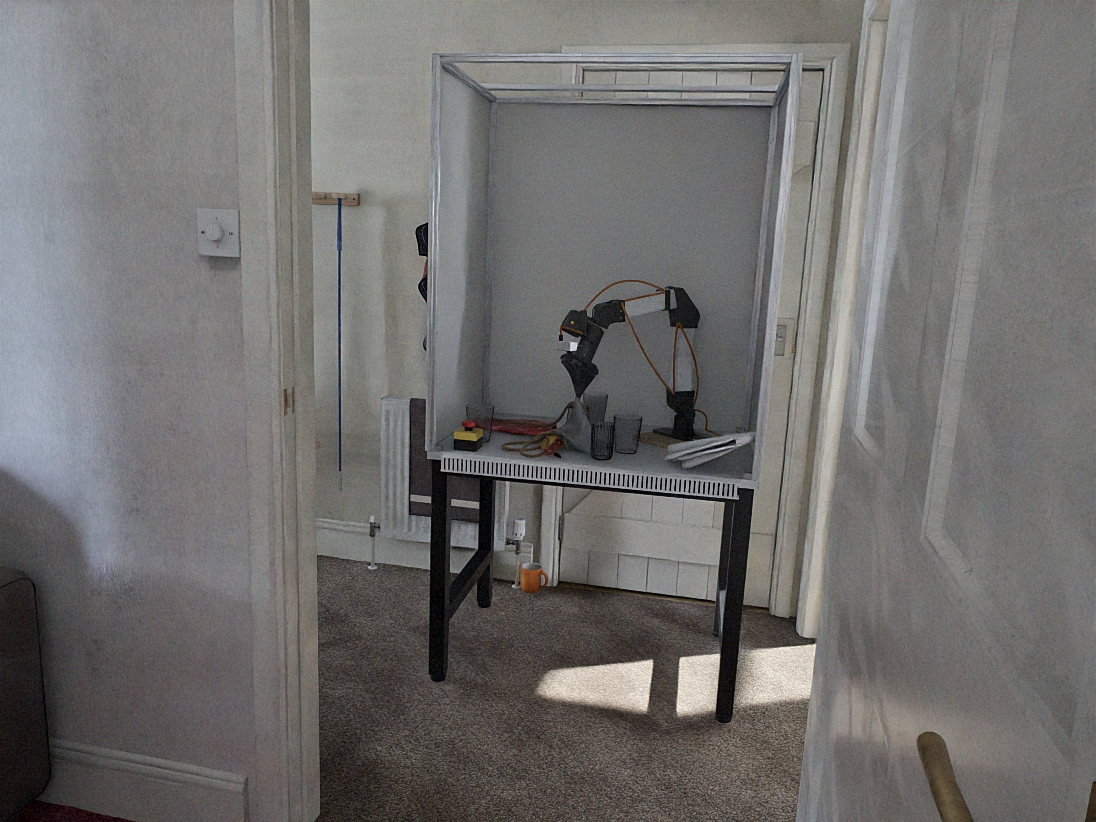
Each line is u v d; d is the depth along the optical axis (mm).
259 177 1466
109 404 1643
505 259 2765
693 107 2563
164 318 1579
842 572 1205
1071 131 537
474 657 2600
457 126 2342
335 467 3299
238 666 1691
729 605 2228
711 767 2093
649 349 2729
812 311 2774
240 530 1630
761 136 2541
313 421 1677
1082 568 468
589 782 2013
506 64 2863
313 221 3127
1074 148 530
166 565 1684
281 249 1503
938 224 816
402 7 2905
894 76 1127
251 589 1626
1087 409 479
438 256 2205
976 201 708
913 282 959
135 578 1707
